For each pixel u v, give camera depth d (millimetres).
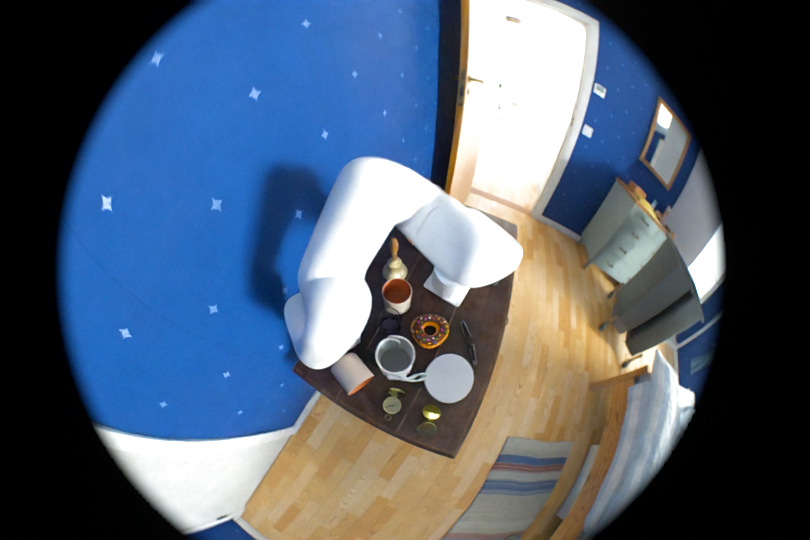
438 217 193
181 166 119
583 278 1115
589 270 1156
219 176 183
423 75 505
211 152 152
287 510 339
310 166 340
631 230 614
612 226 782
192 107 85
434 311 542
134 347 83
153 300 126
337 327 190
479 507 360
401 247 688
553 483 308
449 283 507
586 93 416
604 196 885
